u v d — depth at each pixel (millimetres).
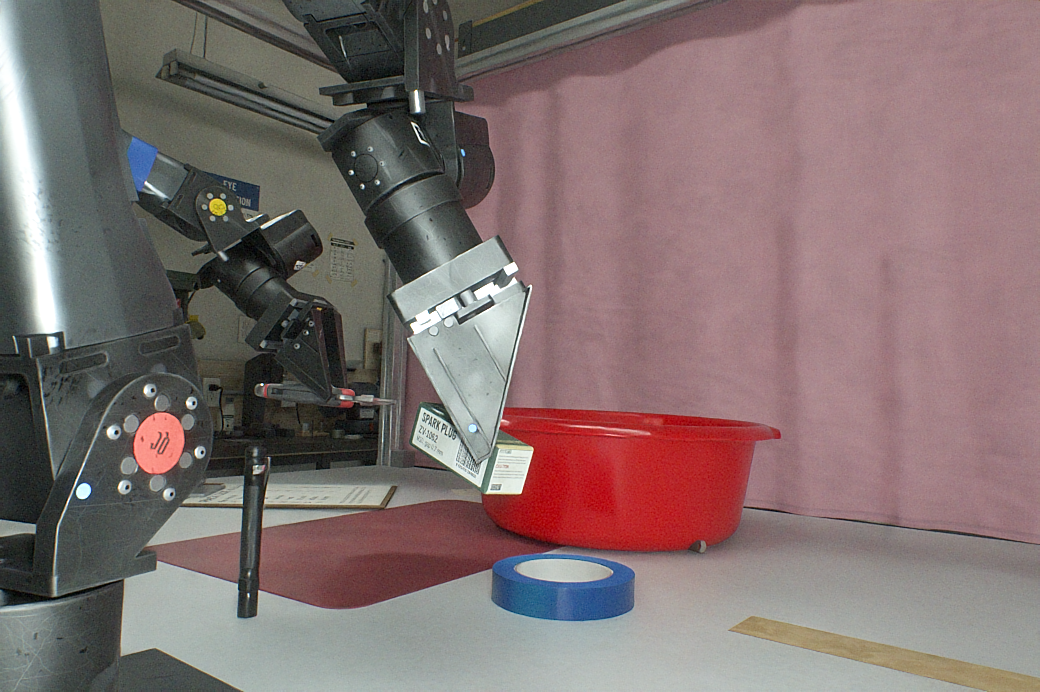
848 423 1079
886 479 1046
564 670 452
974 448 982
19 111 218
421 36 416
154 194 763
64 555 218
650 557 774
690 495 782
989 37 996
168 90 2905
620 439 762
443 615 554
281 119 2850
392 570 680
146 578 633
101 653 239
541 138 1472
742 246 1198
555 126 1443
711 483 793
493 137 1560
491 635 512
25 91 219
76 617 230
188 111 2968
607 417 1113
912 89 1053
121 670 339
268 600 579
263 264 841
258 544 537
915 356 1026
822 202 1114
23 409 232
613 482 768
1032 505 923
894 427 1038
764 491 1151
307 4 396
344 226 3575
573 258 1393
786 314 1137
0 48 213
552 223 1433
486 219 1554
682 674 451
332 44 421
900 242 1046
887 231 1061
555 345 1404
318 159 3461
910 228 1040
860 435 1072
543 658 471
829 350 1094
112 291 241
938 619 582
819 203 1115
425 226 429
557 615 550
